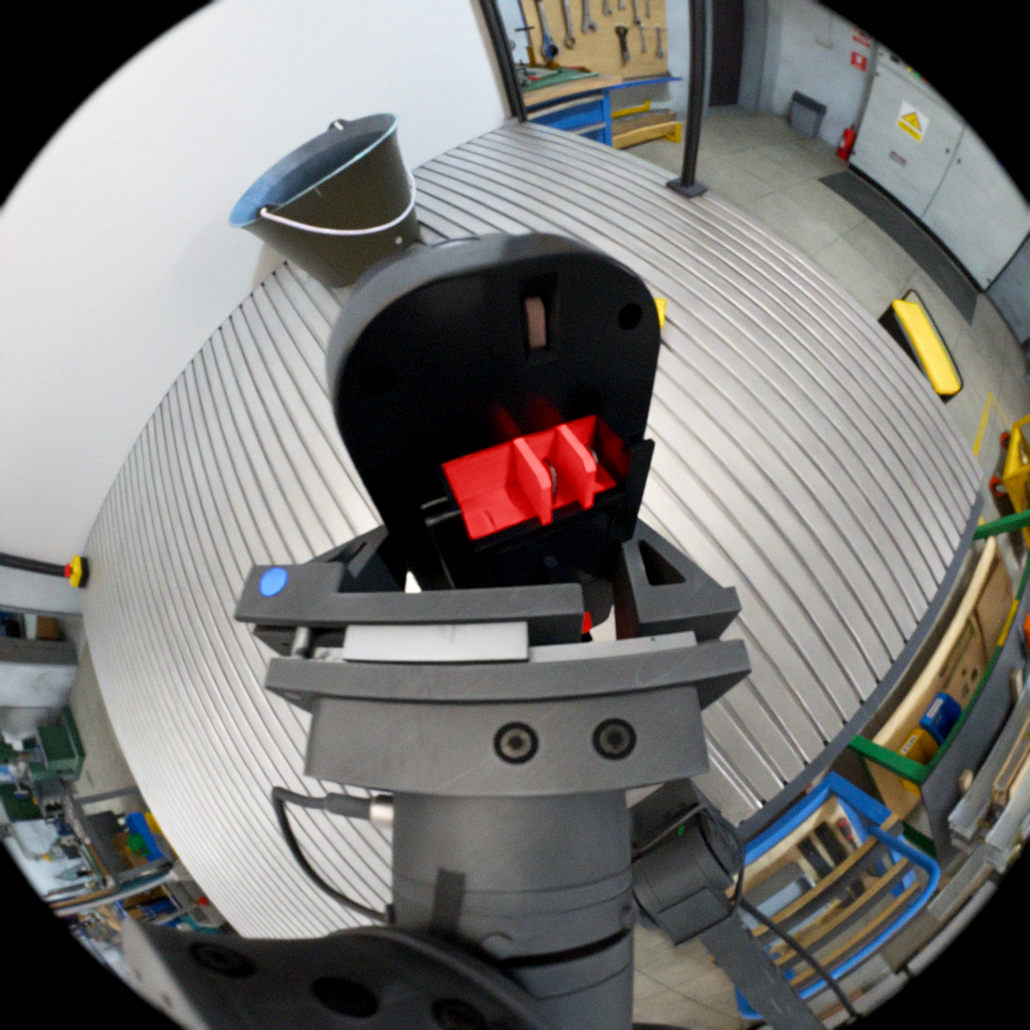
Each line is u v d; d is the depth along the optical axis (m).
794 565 0.377
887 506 0.358
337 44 0.239
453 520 0.081
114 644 0.571
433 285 0.058
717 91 1.548
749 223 0.467
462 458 0.091
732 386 0.427
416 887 0.051
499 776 0.061
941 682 0.768
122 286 0.381
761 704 0.366
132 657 0.547
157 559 0.564
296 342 0.591
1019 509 0.707
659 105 1.520
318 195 0.352
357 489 0.499
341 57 0.277
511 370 0.078
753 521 0.396
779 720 0.349
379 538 0.120
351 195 0.387
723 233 0.477
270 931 0.380
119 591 0.588
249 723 0.469
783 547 0.383
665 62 1.089
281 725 0.457
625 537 0.118
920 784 0.446
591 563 0.121
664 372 0.452
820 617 0.359
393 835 0.065
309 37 0.189
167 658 0.520
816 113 1.179
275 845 0.420
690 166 0.438
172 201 0.334
